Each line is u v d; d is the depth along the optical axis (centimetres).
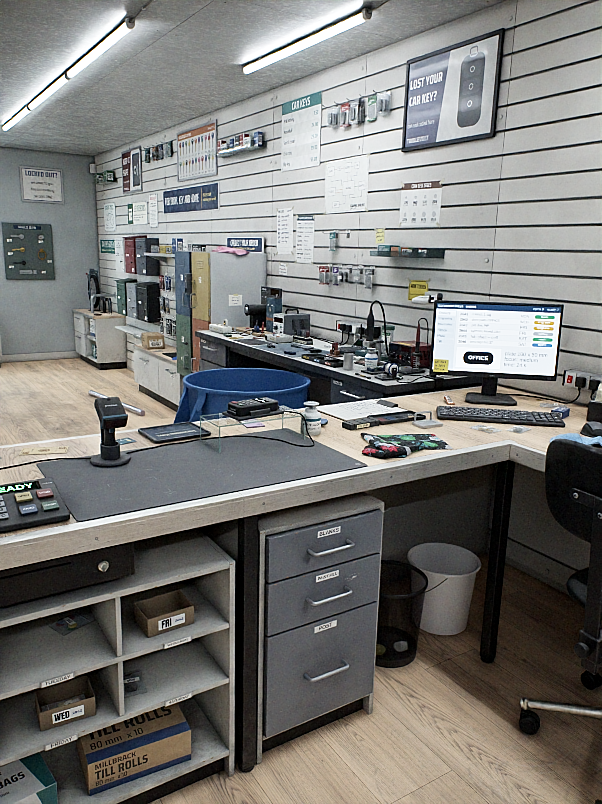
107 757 161.5
